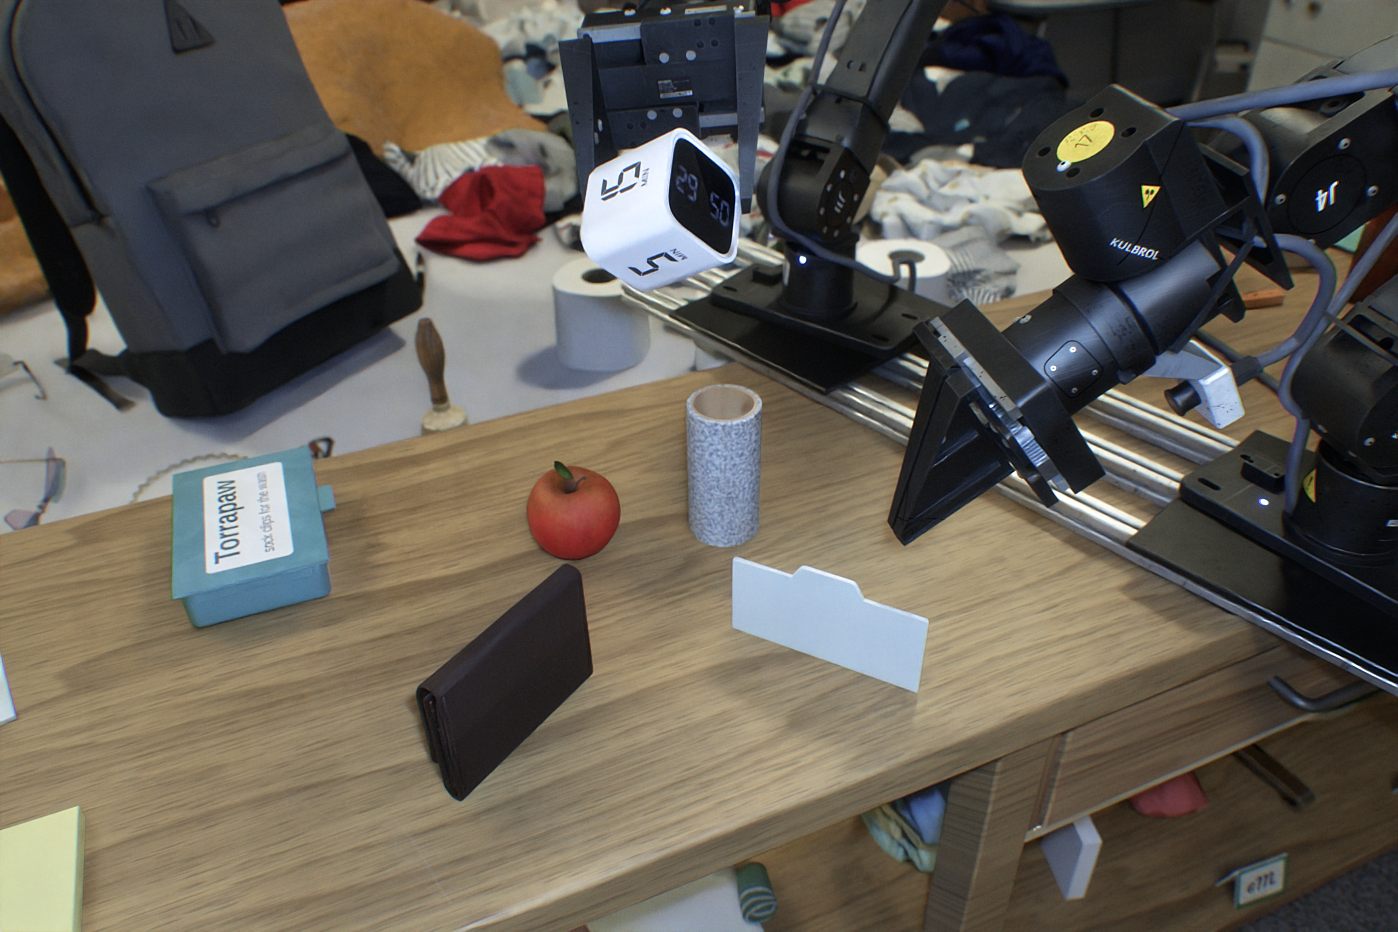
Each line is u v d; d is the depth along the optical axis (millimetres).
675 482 785
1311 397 616
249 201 1064
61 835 531
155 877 523
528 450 821
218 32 1063
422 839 539
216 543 681
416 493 778
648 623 664
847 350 889
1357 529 636
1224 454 742
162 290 1032
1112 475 772
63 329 1334
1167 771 766
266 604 672
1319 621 620
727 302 954
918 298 965
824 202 837
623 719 601
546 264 1474
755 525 728
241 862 529
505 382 1215
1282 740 1210
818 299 905
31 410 1179
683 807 552
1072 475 527
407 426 1143
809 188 834
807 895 1059
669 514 754
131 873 525
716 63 595
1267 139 504
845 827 1123
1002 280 1395
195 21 1041
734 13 577
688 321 935
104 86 978
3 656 648
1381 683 609
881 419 825
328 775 572
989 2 3083
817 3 2193
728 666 633
